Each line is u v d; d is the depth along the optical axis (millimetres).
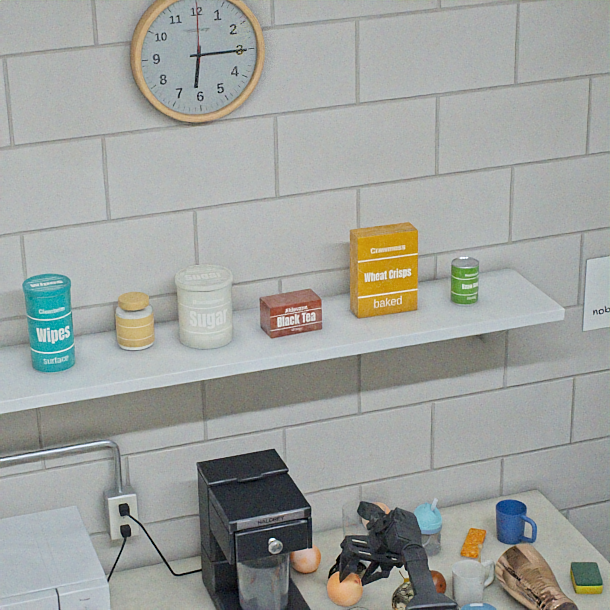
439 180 3739
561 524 4000
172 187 3541
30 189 3443
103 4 3338
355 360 3856
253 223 3635
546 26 3671
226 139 3537
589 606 3661
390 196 3716
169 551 3902
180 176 3537
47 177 3445
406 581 3748
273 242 3669
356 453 3959
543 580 3597
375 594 3740
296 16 3478
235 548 3481
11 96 3353
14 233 3470
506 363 3994
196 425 3790
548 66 3712
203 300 3457
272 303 3539
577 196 3871
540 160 3801
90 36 3356
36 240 3492
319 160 3625
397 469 4015
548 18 3665
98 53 3375
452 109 3679
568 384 4077
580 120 3793
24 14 3296
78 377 3397
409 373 3917
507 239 3857
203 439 3811
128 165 3490
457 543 3935
